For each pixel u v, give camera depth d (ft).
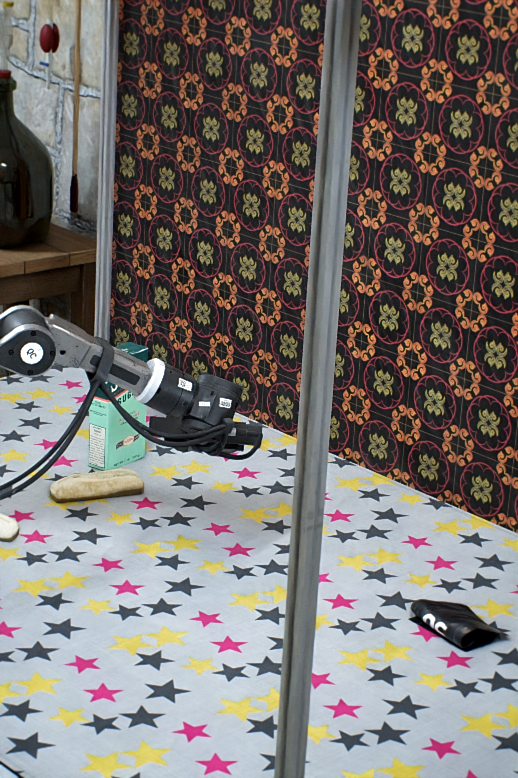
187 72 9.597
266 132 9.247
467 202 8.368
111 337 10.512
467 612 7.670
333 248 4.796
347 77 4.643
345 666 7.222
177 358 10.111
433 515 8.678
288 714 5.257
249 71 9.253
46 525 8.323
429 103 8.421
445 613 7.534
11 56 15.157
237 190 9.489
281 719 5.261
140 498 8.673
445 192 8.454
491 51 8.101
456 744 6.710
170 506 8.604
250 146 9.353
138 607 7.603
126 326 10.390
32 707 6.789
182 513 8.535
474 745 6.711
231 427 7.483
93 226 14.743
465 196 8.370
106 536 8.247
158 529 8.350
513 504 8.517
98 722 6.714
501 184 8.203
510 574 8.109
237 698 6.936
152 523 8.409
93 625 7.430
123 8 9.874
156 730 6.683
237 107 9.368
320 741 6.675
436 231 8.540
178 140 9.753
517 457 8.443
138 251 10.181
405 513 8.681
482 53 8.140
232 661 7.209
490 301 8.381
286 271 9.336
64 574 7.857
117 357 7.341
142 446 9.118
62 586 7.748
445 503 8.823
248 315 9.613
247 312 9.614
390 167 8.674
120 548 8.136
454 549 8.326
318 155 4.714
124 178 10.147
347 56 4.628
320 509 5.039
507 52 8.037
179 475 8.966
